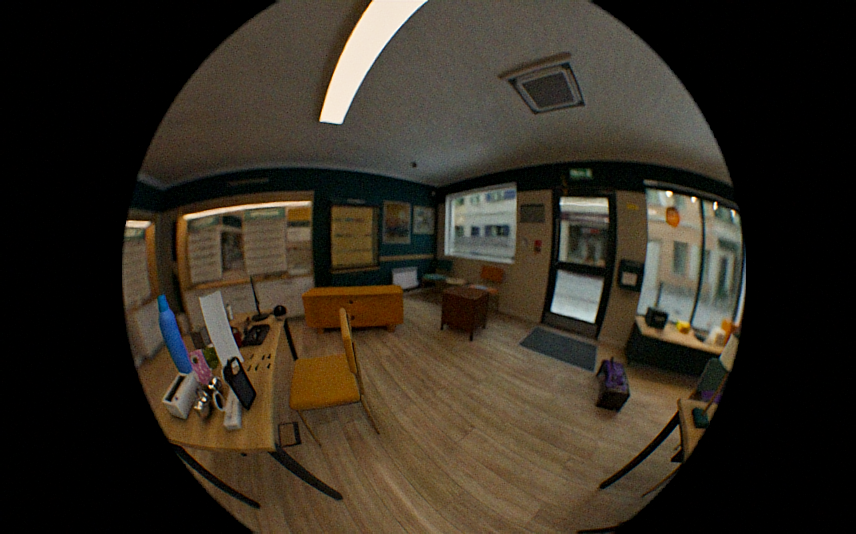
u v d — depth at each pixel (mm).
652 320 956
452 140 2015
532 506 253
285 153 1650
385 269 3635
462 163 2788
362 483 455
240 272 1757
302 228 2400
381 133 1785
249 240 1784
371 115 1373
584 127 1019
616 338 1503
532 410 994
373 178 3091
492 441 791
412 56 625
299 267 2275
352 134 1696
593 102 614
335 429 796
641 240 1173
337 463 542
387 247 3583
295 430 655
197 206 824
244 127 696
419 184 3790
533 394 1163
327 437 709
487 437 831
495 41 411
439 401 1199
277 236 2122
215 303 317
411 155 2516
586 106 698
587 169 1585
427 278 3857
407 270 3901
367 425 900
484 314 2378
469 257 3635
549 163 2057
